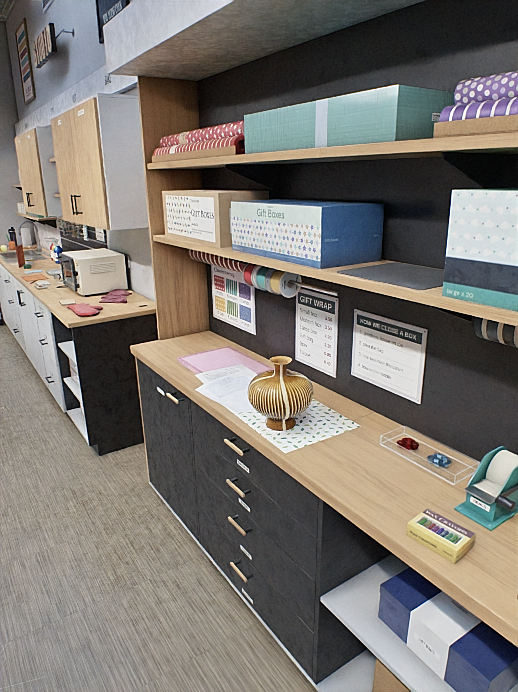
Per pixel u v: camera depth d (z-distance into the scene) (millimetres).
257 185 1997
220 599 2044
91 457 3126
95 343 2926
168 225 2233
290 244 1475
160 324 2450
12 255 5788
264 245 1597
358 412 1682
